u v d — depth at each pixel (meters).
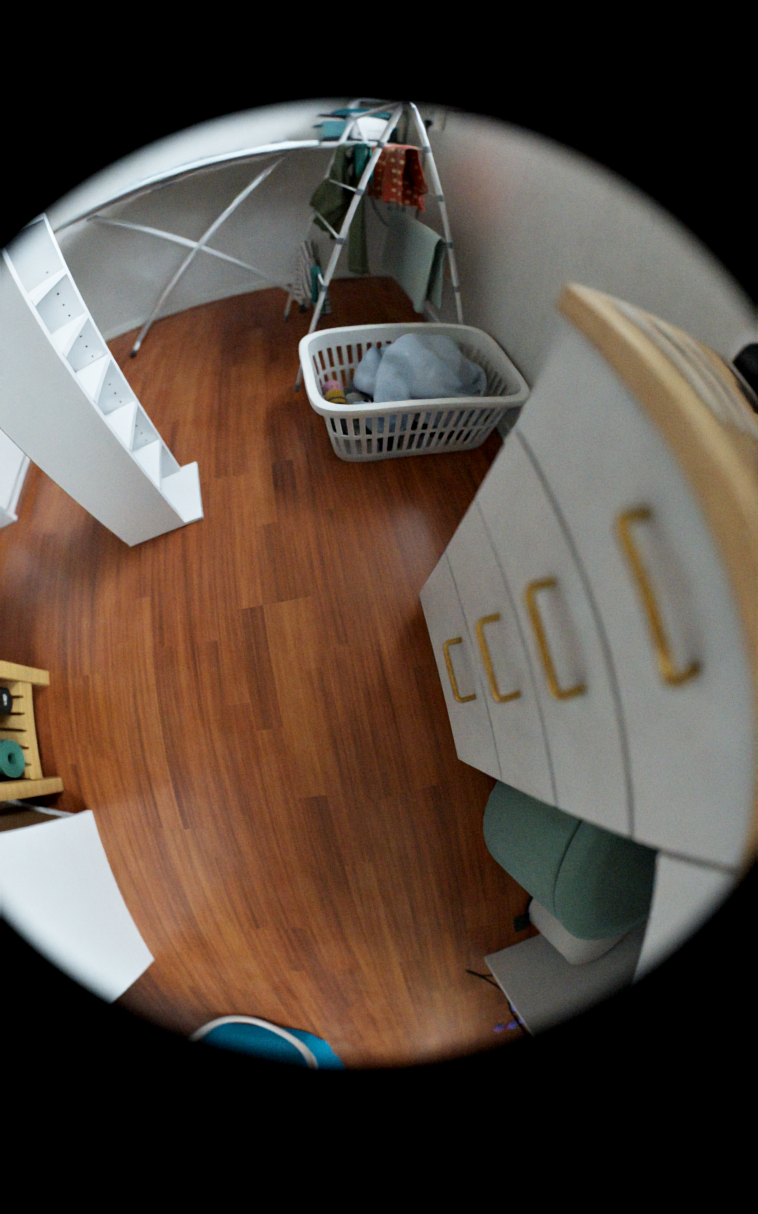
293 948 0.545
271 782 0.713
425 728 0.760
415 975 0.507
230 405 1.072
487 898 0.601
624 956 0.262
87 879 0.473
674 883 0.098
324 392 0.950
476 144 0.350
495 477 0.340
